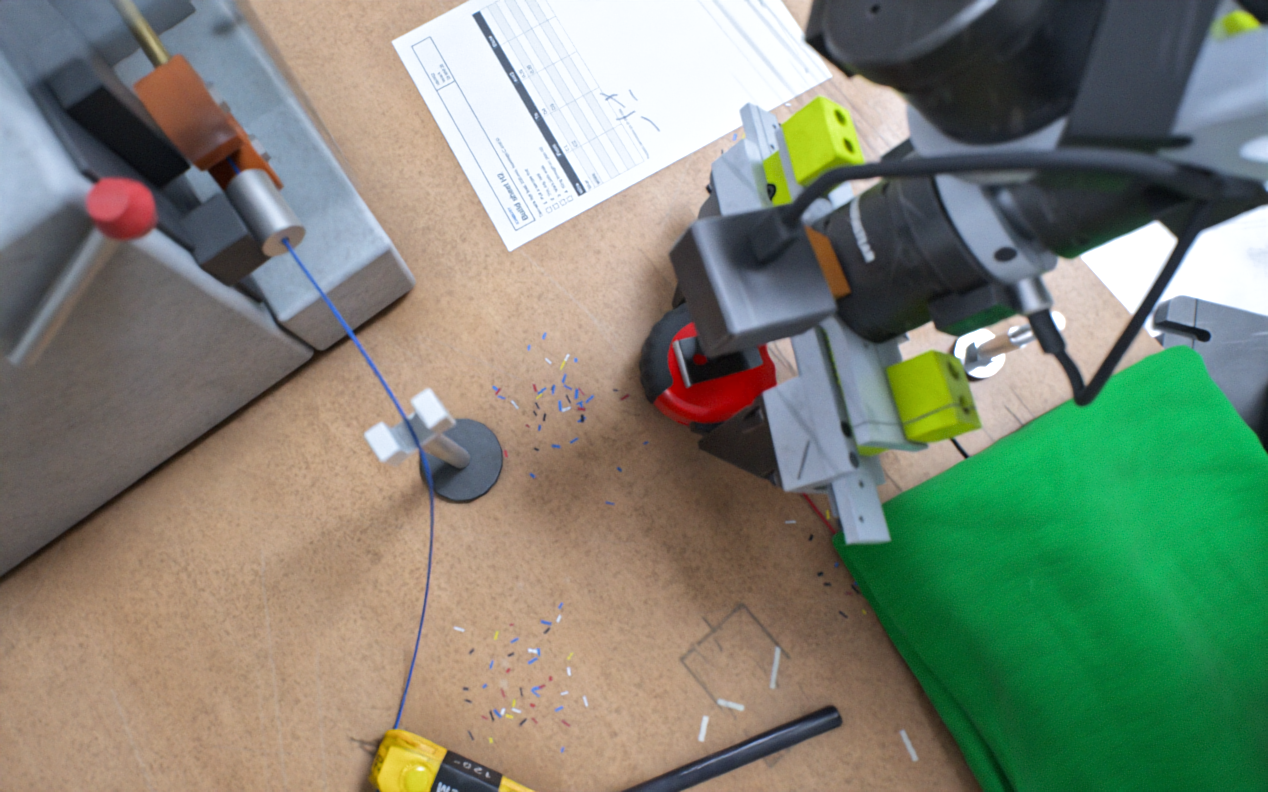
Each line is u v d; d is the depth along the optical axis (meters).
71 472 0.335
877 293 0.270
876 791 0.359
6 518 0.333
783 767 0.362
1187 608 0.355
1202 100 0.163
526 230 0.412
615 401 0.395
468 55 0.431
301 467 0.397
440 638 0.380
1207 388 0.370
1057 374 0.387
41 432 0.292
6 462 0.294
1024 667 0.356
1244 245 0.455
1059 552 0.351
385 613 0.383
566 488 0.389
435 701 0.375
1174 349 0.378
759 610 0.375
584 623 0.378
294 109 0.355
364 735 0.374
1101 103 0.168
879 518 0.288
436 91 0.429
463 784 0.347
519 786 0.361
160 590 0.390
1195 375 0.371
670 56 0.426
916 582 0.356
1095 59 0.165
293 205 0.346
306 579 0.387
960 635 0.351
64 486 0.342
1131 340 0.224
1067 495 0.349
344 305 0.365
